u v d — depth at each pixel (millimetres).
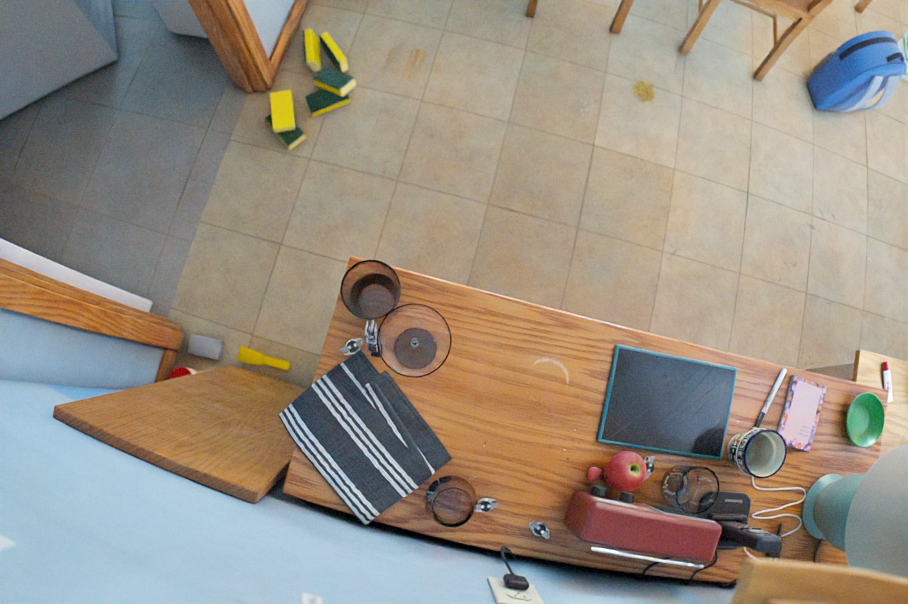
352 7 2158
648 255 1917
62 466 660
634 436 946
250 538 684
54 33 1788
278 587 547
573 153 2007
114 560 457
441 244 1927
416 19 2142
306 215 1951
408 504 930
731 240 1930
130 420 971
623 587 843
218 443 1024
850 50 1764
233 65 1878
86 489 618
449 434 960
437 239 1931
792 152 2018
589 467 944
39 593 340
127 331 1464
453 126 2031
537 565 917
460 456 951
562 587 798
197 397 1296
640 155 2007
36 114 2063
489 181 1981
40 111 2066
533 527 916
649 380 970
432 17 2145
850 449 934
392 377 984
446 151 2007
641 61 2104
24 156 2016
